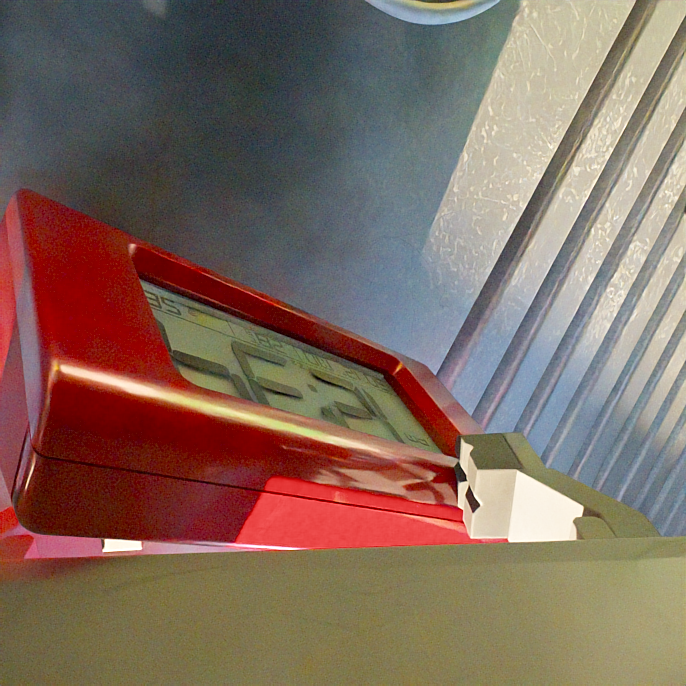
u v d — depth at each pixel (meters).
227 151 0.163
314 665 0.071
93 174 0.144
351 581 0.083
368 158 0.191
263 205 0.174
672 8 0.265
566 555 0.088
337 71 0.175
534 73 0.225
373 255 0.205
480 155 0.221
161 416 0.089
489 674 0.070
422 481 0.132
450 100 0.204
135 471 0.087
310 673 0.070
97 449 0.082
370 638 0.075
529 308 0.286
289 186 0.177
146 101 0.146
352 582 0.083
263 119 0.166
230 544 0.103
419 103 0.197
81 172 0.143
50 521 0.082
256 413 0.104
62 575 0.085
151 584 0.083
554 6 0.220
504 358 0.285
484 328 0.256
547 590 0.081
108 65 0.139
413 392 0.183
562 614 0.078
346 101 0.180
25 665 0.071
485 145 0.221
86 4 0.133
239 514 0.101
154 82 0.146
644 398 0.382
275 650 0.073
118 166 0.147
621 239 0.309
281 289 0.187
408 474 0.129
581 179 0.264
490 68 0.211
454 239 0.227
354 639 0.074
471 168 0.221
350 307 0.206
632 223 0.308
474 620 0.077
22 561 0.088
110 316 0.099
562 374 0.306
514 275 0.256
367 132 0.188
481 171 0.224
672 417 0.414
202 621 0.077
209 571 0.085
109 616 0.078
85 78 0.137
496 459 0.127
